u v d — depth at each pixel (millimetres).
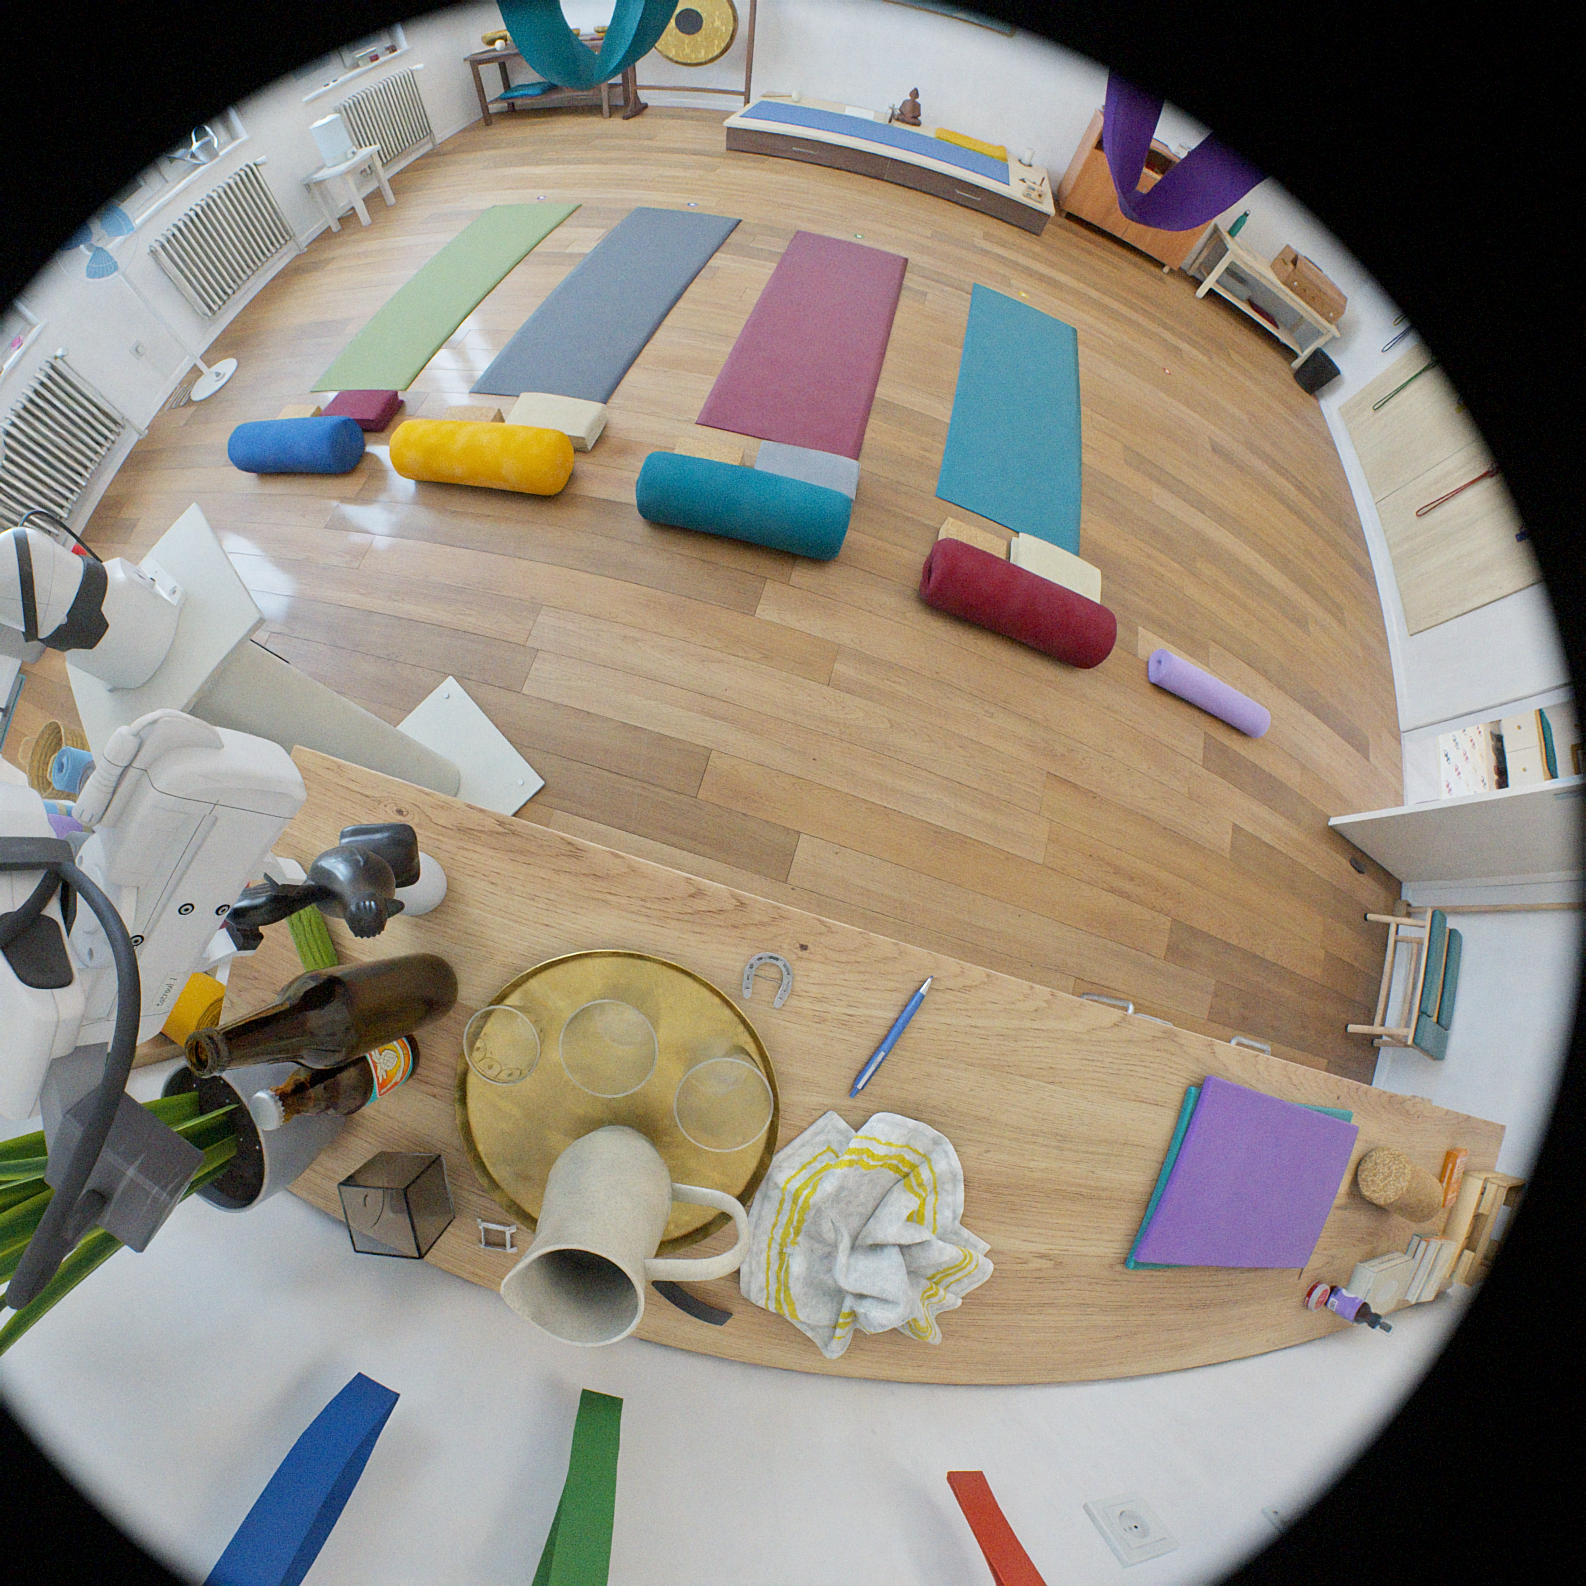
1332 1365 351
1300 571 1549
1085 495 1527
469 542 1463
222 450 1517
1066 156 1496
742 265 1622
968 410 1546
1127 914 1387
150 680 464
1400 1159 380
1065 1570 183
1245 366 1715
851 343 1569
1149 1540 184
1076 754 1429
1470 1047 904
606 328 1561
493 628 1436
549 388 1524
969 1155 458
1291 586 1536
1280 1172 426
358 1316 347
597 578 1454
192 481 1503
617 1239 283
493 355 1551
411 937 470
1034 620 1302
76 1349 156
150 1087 474
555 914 474
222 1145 313
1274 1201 422
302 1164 364
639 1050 450
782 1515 265
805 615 1451
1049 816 1410
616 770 1402
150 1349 201
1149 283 1758
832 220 1686
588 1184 331
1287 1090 464
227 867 192
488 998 466
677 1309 440
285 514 1478
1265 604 1517
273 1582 89
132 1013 88
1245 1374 397
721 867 1383
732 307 1586
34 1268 52
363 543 1463
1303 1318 425
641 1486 275
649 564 1459
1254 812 1428
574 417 1425
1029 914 1383
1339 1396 279
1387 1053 1305
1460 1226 386
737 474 1280
